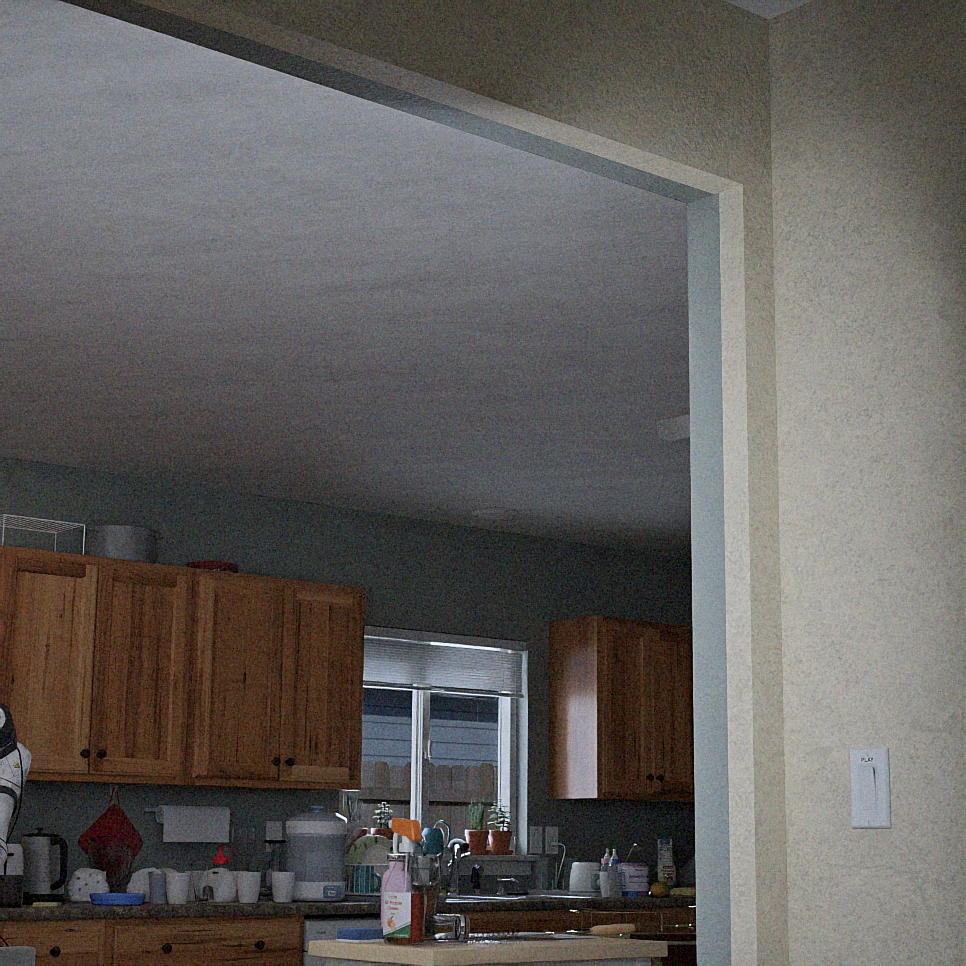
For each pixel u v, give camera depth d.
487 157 3.657
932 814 2.593
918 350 2.716
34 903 5.829
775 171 2.980
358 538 7.504
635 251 4.226
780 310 2.933
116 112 3.449
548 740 8.013
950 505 2.637
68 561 6.295
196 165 3.715
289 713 6.781
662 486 6.977
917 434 2.698
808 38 2.963
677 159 2.843
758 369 2.897
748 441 2.857
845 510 2.781
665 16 2.871
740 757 2.783
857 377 2.797
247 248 4.231
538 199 3.892
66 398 5.680
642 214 3.978
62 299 4.643
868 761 2.681
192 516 7.013
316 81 2.554
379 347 5.063
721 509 2.879
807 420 2.861
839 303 2.842
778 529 2.874
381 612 7.527
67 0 2.315
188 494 7.016
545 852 7.912
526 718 7.958
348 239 4.161
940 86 2.748
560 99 2.695
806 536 2.832
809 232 2.908
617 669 7.896
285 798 7.105
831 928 2.700
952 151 2.716
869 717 2.697
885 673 2.686
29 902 5.964
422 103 2.626
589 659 7.883
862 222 2.829
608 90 2.764
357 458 6.522
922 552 2.664
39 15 3.047
